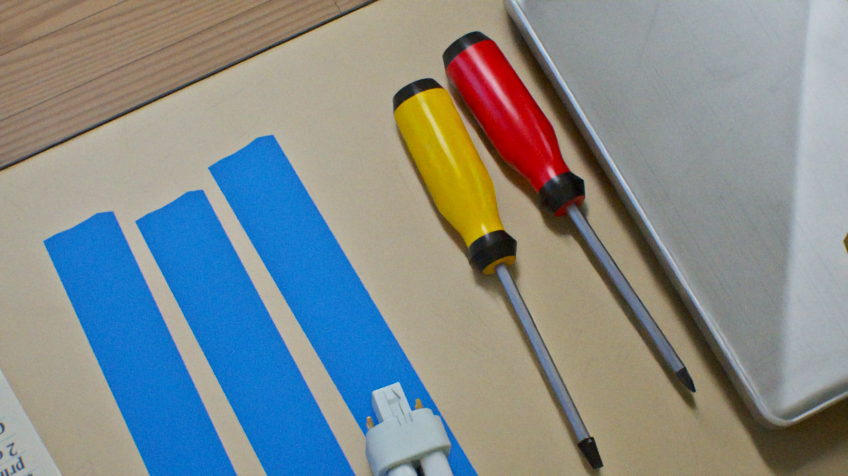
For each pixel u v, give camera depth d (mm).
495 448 998
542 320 1022
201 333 1012
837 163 1056
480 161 1029
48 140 1848
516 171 1039
